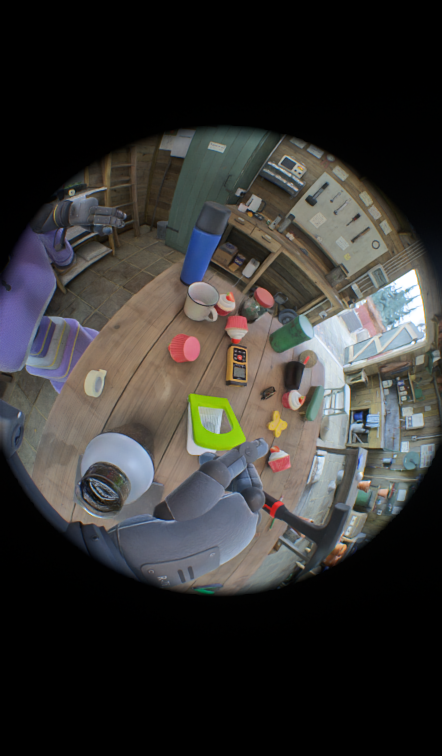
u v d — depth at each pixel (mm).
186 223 1128
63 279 713
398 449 966
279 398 429
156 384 297
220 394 352
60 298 760
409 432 906
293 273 1534
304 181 504
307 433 444
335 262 1039
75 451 166
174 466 253
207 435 204
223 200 810
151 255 1338
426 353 783
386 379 1877
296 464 383
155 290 362
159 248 1422
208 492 54
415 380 1144
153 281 367
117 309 1019
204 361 362
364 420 2073
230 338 417
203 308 332
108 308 983
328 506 1318
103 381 242
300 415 444
